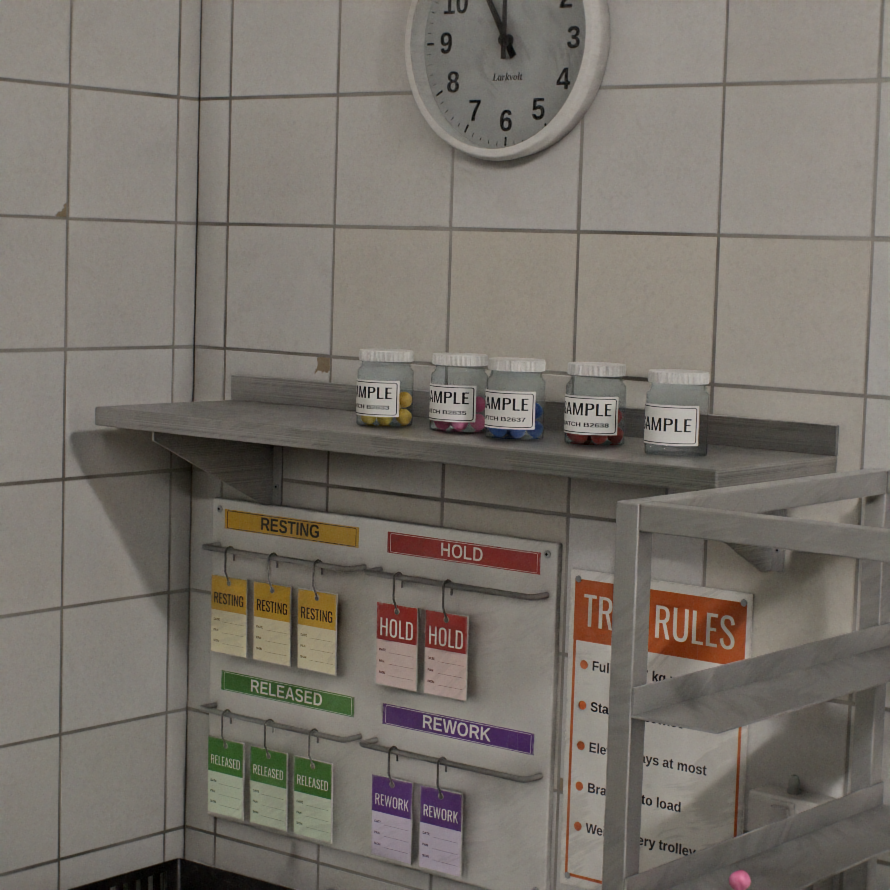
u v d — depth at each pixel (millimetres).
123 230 2920
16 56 2750
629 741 1908
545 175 2645
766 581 2478
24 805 2863
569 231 2628
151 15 2928
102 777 2971
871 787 2283
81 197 2856
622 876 1920
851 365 2395
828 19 2390
